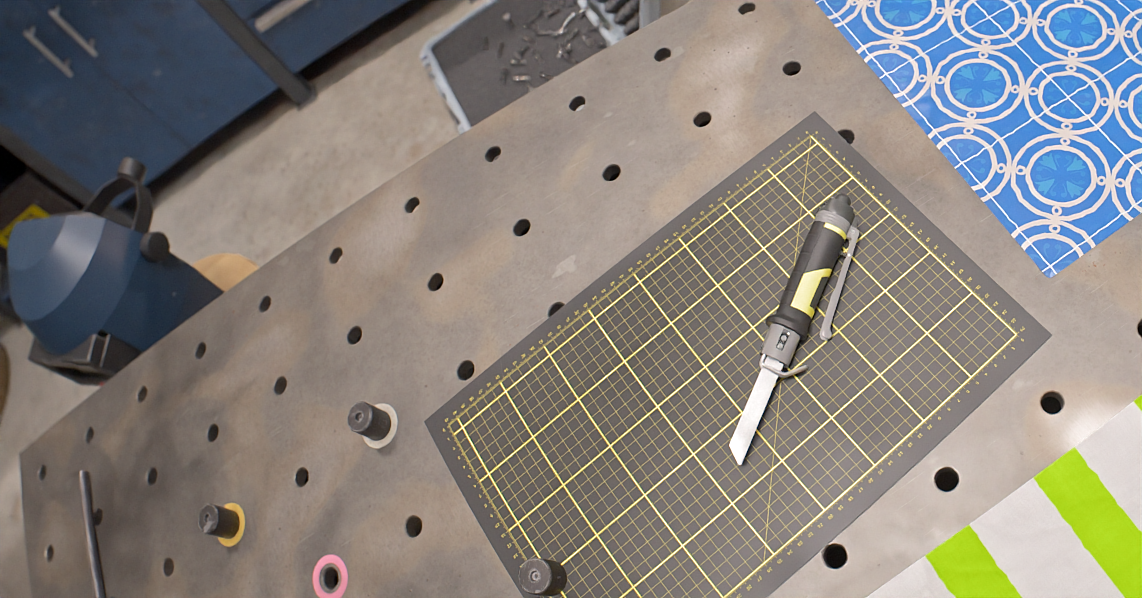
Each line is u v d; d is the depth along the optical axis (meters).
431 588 0.507
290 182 1.692
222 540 0.506
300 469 0.550
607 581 0.518
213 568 0.492
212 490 0.529
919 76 0.753
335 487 0.542
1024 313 0.629
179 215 1.640
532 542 0.529
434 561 0.518
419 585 0.507
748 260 0.654
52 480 0.508
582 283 0.646
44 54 1.171
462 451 0.564
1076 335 0.622
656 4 1.568
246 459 0.547
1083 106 0.734
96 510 0.502
